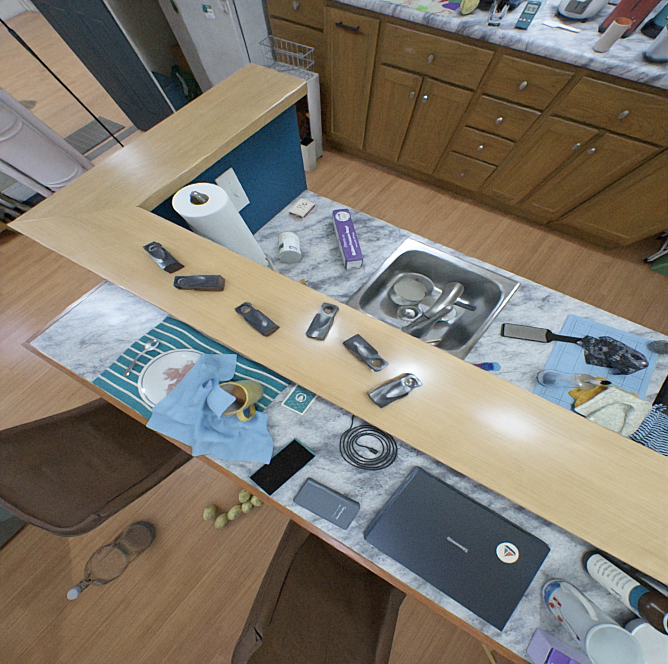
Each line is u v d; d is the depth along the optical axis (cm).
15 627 118.5
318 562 60.9
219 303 35.4
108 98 228.7
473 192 181.2
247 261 37.4
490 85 118.1
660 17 94.4
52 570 124.8
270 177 63.6
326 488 42.8
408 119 150.0
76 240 39.1
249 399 39.8
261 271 36.8
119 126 216.6
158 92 161.6
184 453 60.9
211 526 129.0
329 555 65.6
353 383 31.8
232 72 167.6
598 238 168.3
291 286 36.0
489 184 164.1
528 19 98.5
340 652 47.7
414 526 40.4
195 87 213.0
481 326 64.7
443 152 159.7
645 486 27.9
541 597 38.9
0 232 186.5
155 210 46.4
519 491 28.0
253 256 60.4
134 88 167.9
